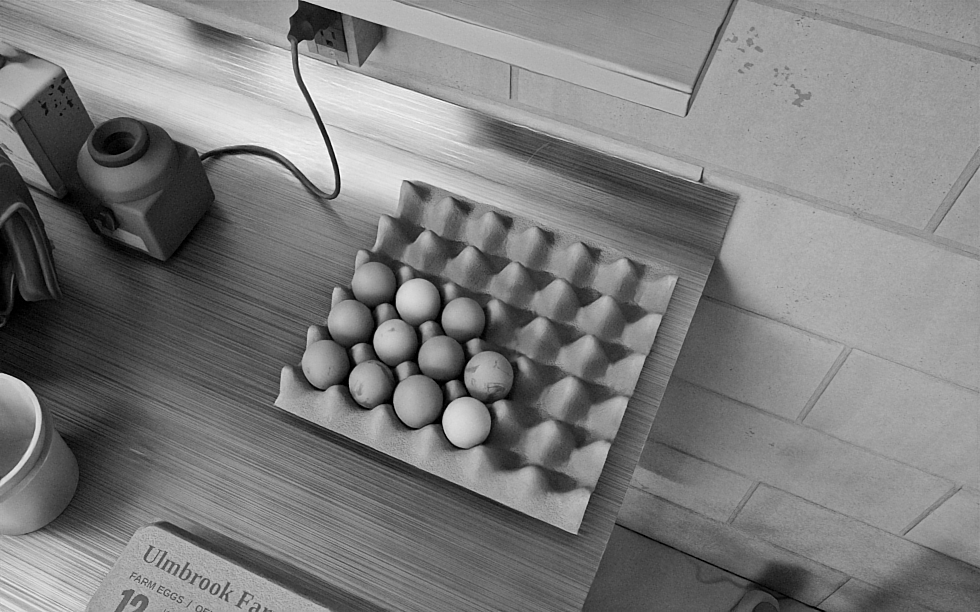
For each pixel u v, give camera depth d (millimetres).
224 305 921
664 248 955
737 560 1579
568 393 821
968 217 773
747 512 1411
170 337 901
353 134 1046
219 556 711
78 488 816
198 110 1069
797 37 705
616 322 880
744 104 780
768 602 1389
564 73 471
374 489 813
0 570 777
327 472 823
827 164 793
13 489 721
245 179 1011
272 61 1005
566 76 472
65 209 990
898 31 669
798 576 1522
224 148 1028
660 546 1667
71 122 957
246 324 908
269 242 963
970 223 777
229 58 1035
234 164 1023
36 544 789
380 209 986
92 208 910
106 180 868
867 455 1136
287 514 802
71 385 873
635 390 865
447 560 778
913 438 1064
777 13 696
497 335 881
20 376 879
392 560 779
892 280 872
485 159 983
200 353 891
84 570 776
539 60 471
